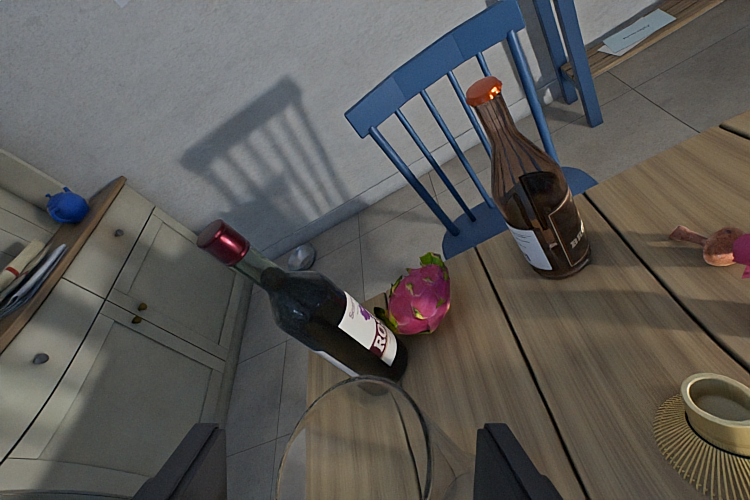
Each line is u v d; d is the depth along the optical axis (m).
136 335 1.595
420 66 0.834
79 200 1.738
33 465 1.181
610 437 0.351
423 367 0.500
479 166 1.859
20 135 1.794
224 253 0.353
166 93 1.703
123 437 1.386
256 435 1.630
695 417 0.260
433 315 0.476
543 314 0.454
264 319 2.095
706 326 0.363
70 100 1.698
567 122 1.707
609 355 0.390
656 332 0.380
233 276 2.245
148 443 1.446
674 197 0.450
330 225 2.258
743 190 0.417
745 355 0.339
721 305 0.366
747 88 1.346
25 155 1.858
